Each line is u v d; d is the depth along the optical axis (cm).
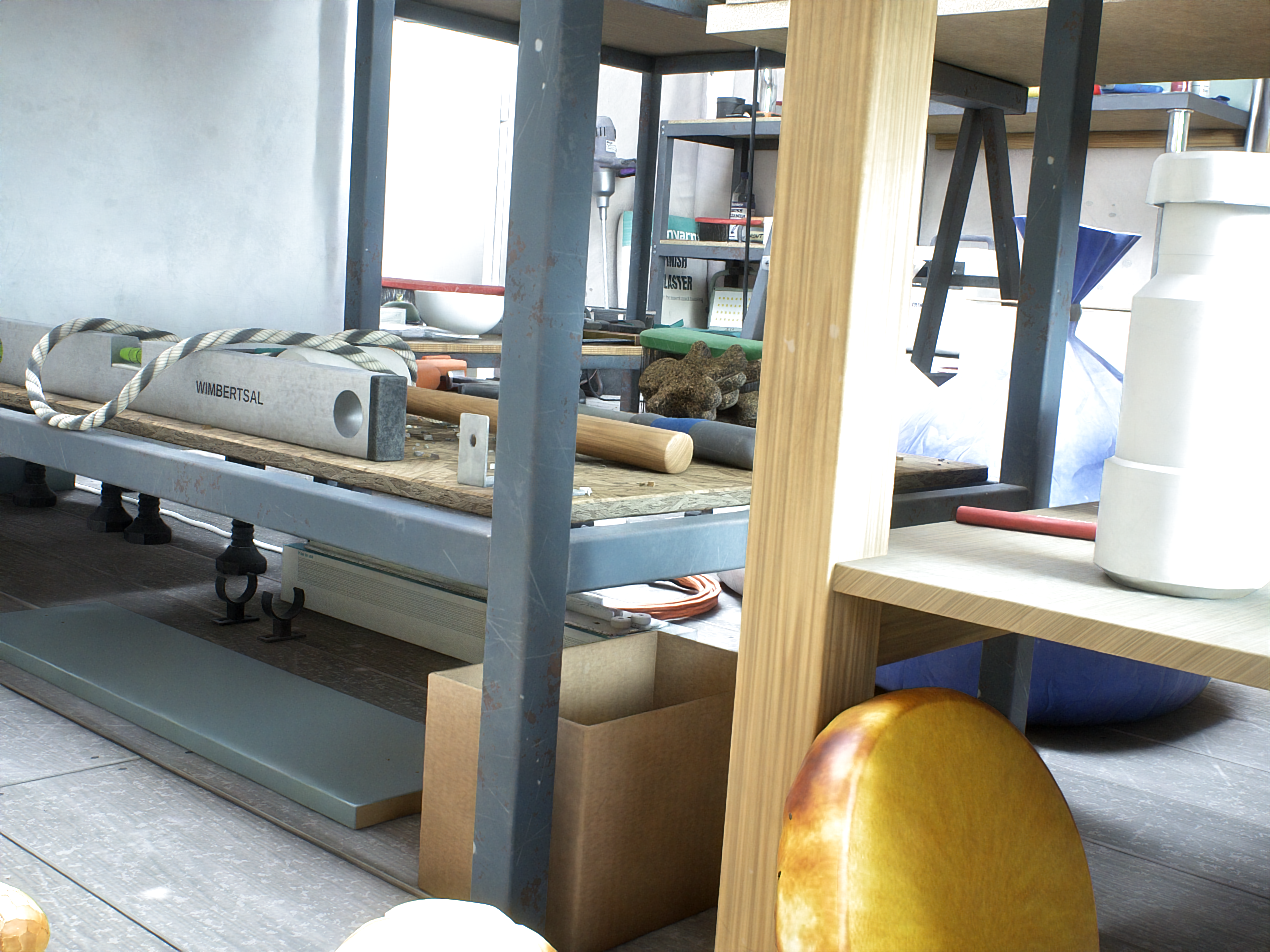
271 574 172.0
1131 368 61.7
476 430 83.1
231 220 160.1
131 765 105.6
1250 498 59.5
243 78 158.8
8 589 155.7
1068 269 110.3
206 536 192.3
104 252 150.1
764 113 459.9
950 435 133.7
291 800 100.9
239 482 90.8
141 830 94.0
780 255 63.3
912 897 59.1
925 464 110.6
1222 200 58.4
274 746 106.6
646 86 293.2
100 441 102.2
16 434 110.5
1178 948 87.1
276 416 97.6
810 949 56.0
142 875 87.2
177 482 95.6
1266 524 60.1
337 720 113.7
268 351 145.5
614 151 475.7
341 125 168.6
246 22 158.1
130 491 222.3
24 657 126.5
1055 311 109.8
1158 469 60.1
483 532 76.2
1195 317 59.1
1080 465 128.9
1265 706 143.5
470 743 84.0
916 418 138.1
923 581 60.0
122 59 148.6
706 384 108.0
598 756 78.6
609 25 259.1
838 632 63.7
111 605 145.0
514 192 72.7
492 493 81.2
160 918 81.8
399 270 328.4
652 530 80.6
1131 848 102.7
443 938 62.4
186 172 155.4
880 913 57.4
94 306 150.1
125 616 141.1
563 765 79.0
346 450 92.6
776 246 63.5
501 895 76.1
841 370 61.6
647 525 81.6
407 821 98.5
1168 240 60.8
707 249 471.2
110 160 149.2
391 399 90.9
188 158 155.4
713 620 163.9
